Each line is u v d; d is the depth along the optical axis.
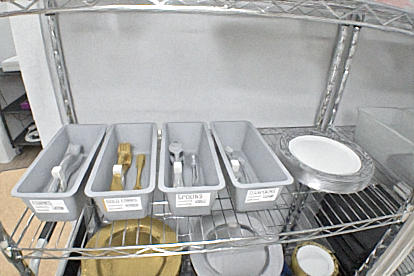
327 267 0.743
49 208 0.411
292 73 0.784
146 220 0.874
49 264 0.945
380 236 0.694
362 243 0.705
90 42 0.655
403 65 0.822
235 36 0.702
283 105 0.841
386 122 0.948
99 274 0.680
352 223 0.467
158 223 0.864
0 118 2.022
